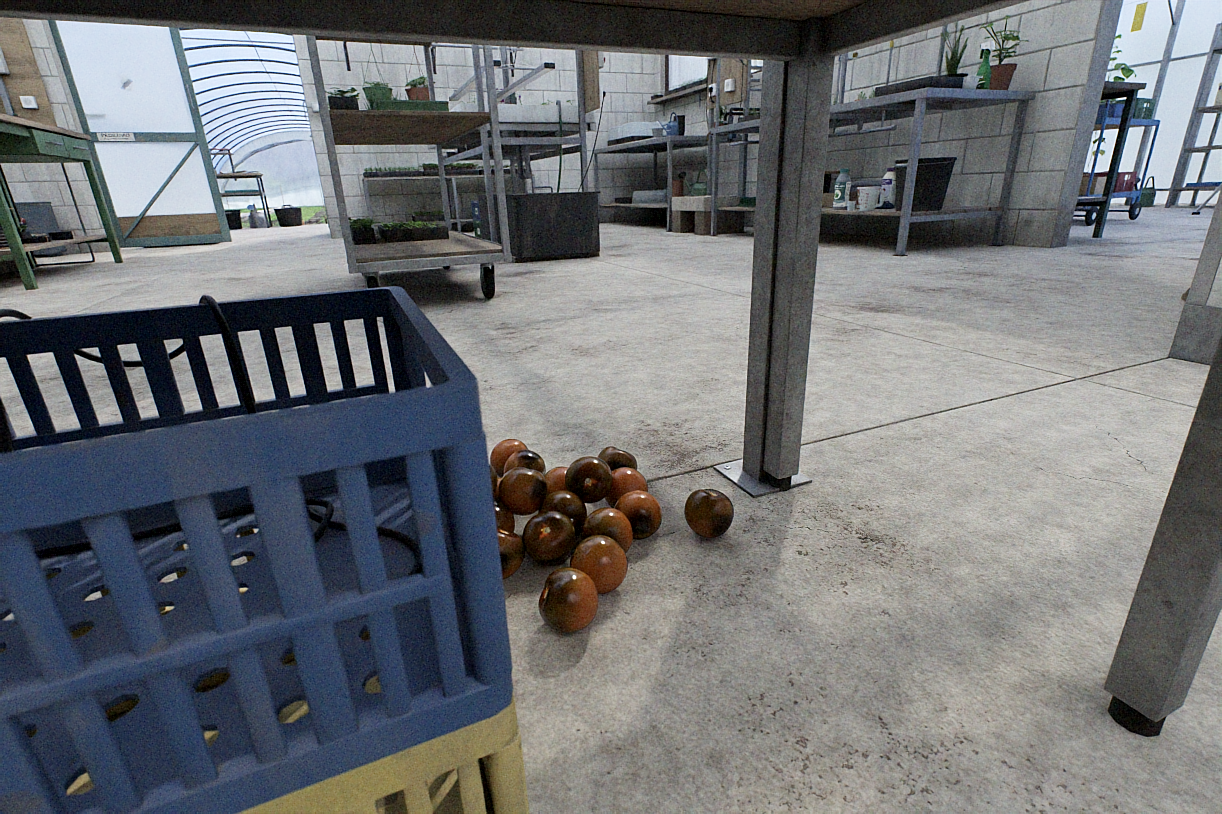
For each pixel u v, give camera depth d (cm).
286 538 21.4
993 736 44.9
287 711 48.6
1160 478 81.2
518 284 268.2
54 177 504.4
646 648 54.6
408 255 208.2
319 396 47.7
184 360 159.6
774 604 59.6
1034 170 327.0
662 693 49.7
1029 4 315.7
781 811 40.1
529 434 103.2
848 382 123.7
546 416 111.1
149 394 132.2
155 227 556.1
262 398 126.9
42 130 346.9
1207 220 452.8
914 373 127.8
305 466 20.8
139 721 28.5
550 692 50.2
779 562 66.2
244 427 19.6
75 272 378.6
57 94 489.6
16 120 312.6
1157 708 42.7
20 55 473.1
